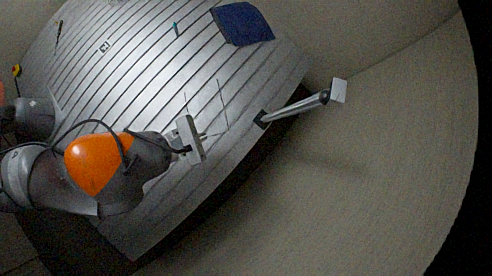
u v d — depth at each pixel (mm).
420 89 252
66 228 1259
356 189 371
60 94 670
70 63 698
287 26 1093
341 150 594
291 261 358
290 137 1259
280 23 1124
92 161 216
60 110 647
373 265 113
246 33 670
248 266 481
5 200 140
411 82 315
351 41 730
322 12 760
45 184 186
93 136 245
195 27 706
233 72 665
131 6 746
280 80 656
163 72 671
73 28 741
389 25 424
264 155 1402
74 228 1266
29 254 888
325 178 569
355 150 503
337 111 846
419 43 278
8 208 146
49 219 1266
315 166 699
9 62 900
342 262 206
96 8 758
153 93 657
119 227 560
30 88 687
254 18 673
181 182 597
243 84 656
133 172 256
